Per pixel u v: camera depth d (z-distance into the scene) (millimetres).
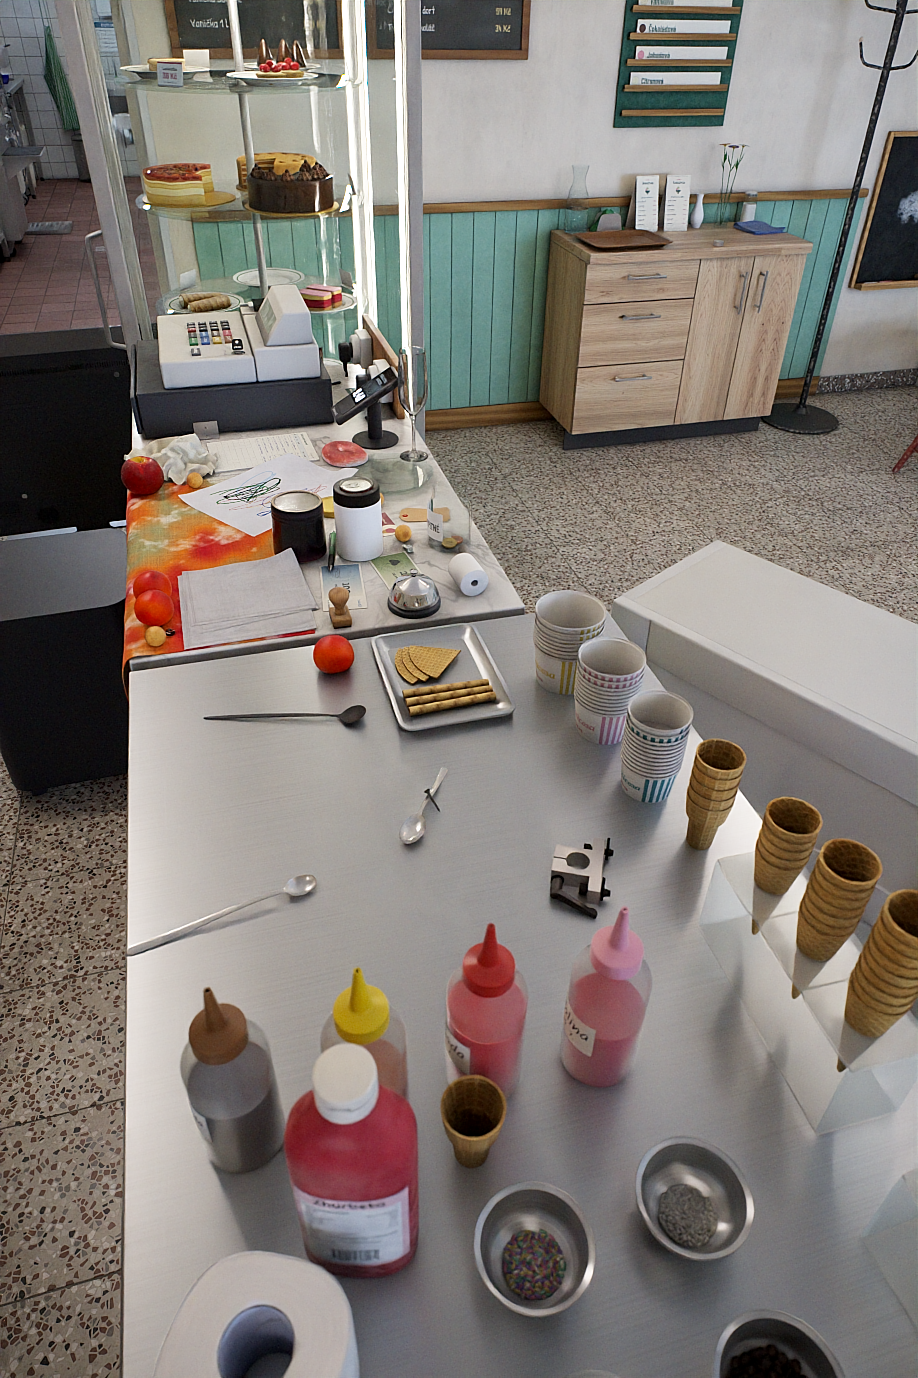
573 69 3552
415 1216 653
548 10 3412
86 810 2291
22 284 6171
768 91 3802
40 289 6080
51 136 9177
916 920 689
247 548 1551
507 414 4328
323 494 1721
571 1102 792
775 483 3889
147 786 1092
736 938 932
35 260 6696
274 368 1902
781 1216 721
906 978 672
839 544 3467
